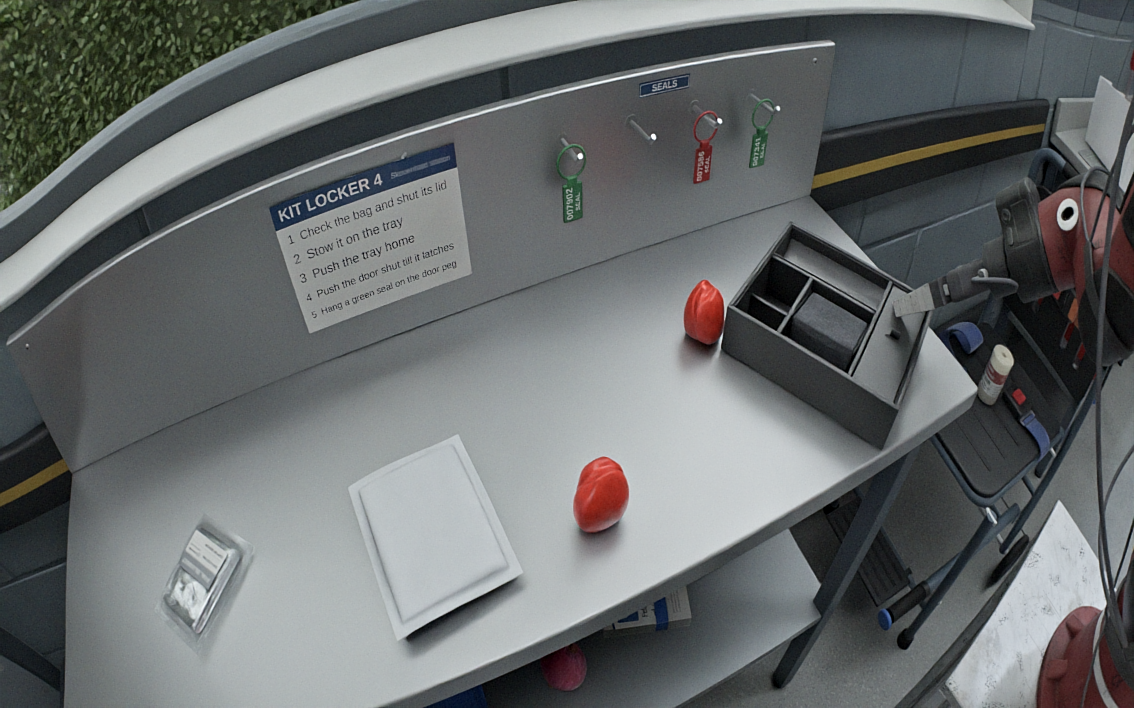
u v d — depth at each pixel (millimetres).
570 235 766
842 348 629
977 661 513
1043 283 499
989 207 1272
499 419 659
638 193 772
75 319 507
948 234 1246
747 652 1010
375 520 555
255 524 578
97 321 528
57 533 673
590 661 1014
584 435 643
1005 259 540
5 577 644
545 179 704
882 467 632
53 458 586
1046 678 466
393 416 664
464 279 737
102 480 600
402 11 653
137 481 604
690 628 1044
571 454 629
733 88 735
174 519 576
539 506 593
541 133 667
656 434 642
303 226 603
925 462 1637
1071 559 558
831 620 1377
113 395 588
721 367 696
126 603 503
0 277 473
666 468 616
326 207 604
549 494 601
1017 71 1026
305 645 502
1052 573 554
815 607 1052
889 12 785
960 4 872
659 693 975
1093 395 976
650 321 744
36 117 2980
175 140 581
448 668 495
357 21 636
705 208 834
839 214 1037
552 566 554
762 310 710
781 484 599
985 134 1053
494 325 746
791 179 870
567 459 626
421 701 491
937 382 672
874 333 647
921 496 1569
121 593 509
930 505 1549
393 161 612
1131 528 342
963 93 991
